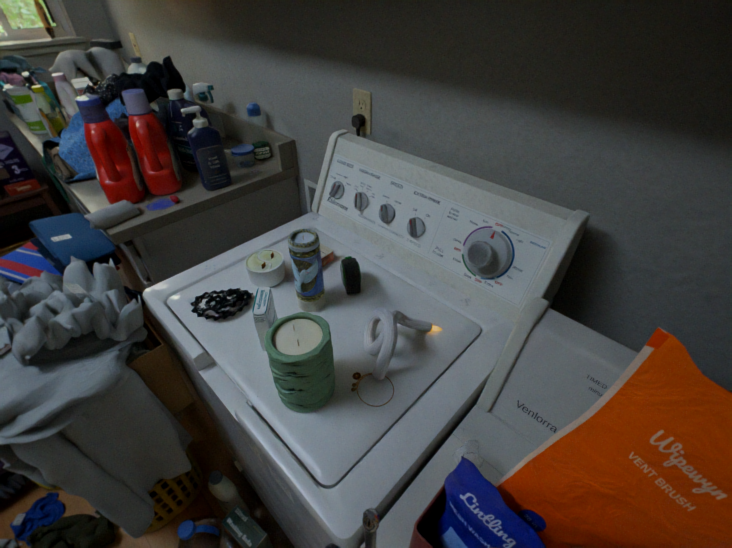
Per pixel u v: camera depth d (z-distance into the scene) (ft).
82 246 3.726
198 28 4.792
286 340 1.811
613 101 2.061
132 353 3.118
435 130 2.965
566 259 2.349
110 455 2.768
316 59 3.542
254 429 1.917
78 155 4.135
